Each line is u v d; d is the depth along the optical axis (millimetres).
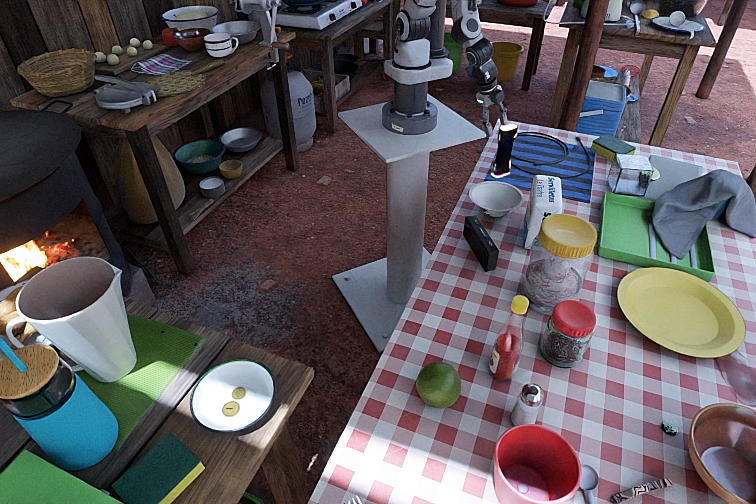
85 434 637
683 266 968
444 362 755
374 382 797
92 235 1693
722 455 685
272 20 2014
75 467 656
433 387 715
